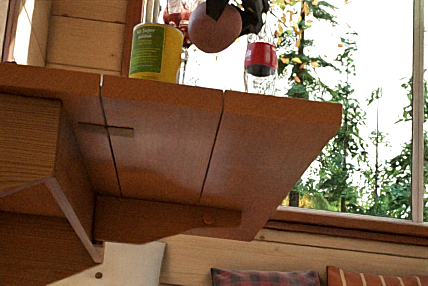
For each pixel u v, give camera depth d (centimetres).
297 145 105.2
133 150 116.2
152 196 147.4
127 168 127.6
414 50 303.5
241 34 99.3
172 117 98.7
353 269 272.0
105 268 251.1
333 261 272.0
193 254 268.4
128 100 93.9
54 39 280.7
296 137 101.8
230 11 92.3
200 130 103.0
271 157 112.4
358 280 262.1
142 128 104.7
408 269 273.7
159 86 94.3
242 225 167.5
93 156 122.1
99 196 150.2
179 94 94.3
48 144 94.7
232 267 268.6
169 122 100.9
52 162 94.2
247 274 260.6
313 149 106.3
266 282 255.8
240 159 115.2
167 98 94.1
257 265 269.5
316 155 109.1
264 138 103.6
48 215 179.5
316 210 286.4
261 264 269.7
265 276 258.8
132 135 107.8
